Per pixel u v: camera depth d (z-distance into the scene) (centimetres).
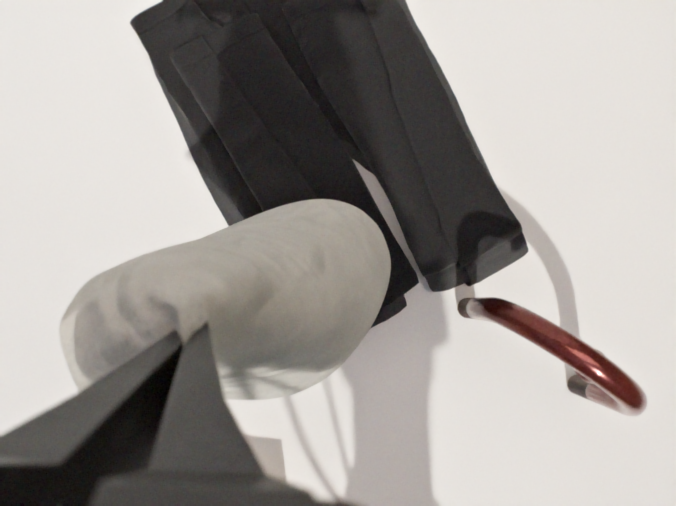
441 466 40.8
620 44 43.1
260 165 41.1
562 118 42.8
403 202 40.1
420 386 41.4
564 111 42.8
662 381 40.6
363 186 41.2
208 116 41.5
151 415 9.8
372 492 40.9
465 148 38.9
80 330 14.1
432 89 40.4
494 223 38.3
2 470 5.7
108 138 44.2
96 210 43.7
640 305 41.2
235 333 14.2
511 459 40.7
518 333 29.6
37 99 44.8
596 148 42.5
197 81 41.8
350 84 42.1
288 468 41.3
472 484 40.6
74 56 45.0
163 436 7.8
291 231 22.5
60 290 43.2
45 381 42.6
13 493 5.9
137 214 43.5
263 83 41.9
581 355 27.2
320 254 21.2
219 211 43.2
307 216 26.8
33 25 45.5
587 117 42.7
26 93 44.9
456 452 40.9
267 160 41.4
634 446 40.3
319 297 19.0
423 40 42.9
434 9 44.0
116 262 43.2
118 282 14.0
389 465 41.0
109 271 16.6
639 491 39.9
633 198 42.0
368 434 41.3
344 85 41.9
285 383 25.7
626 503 39.9
